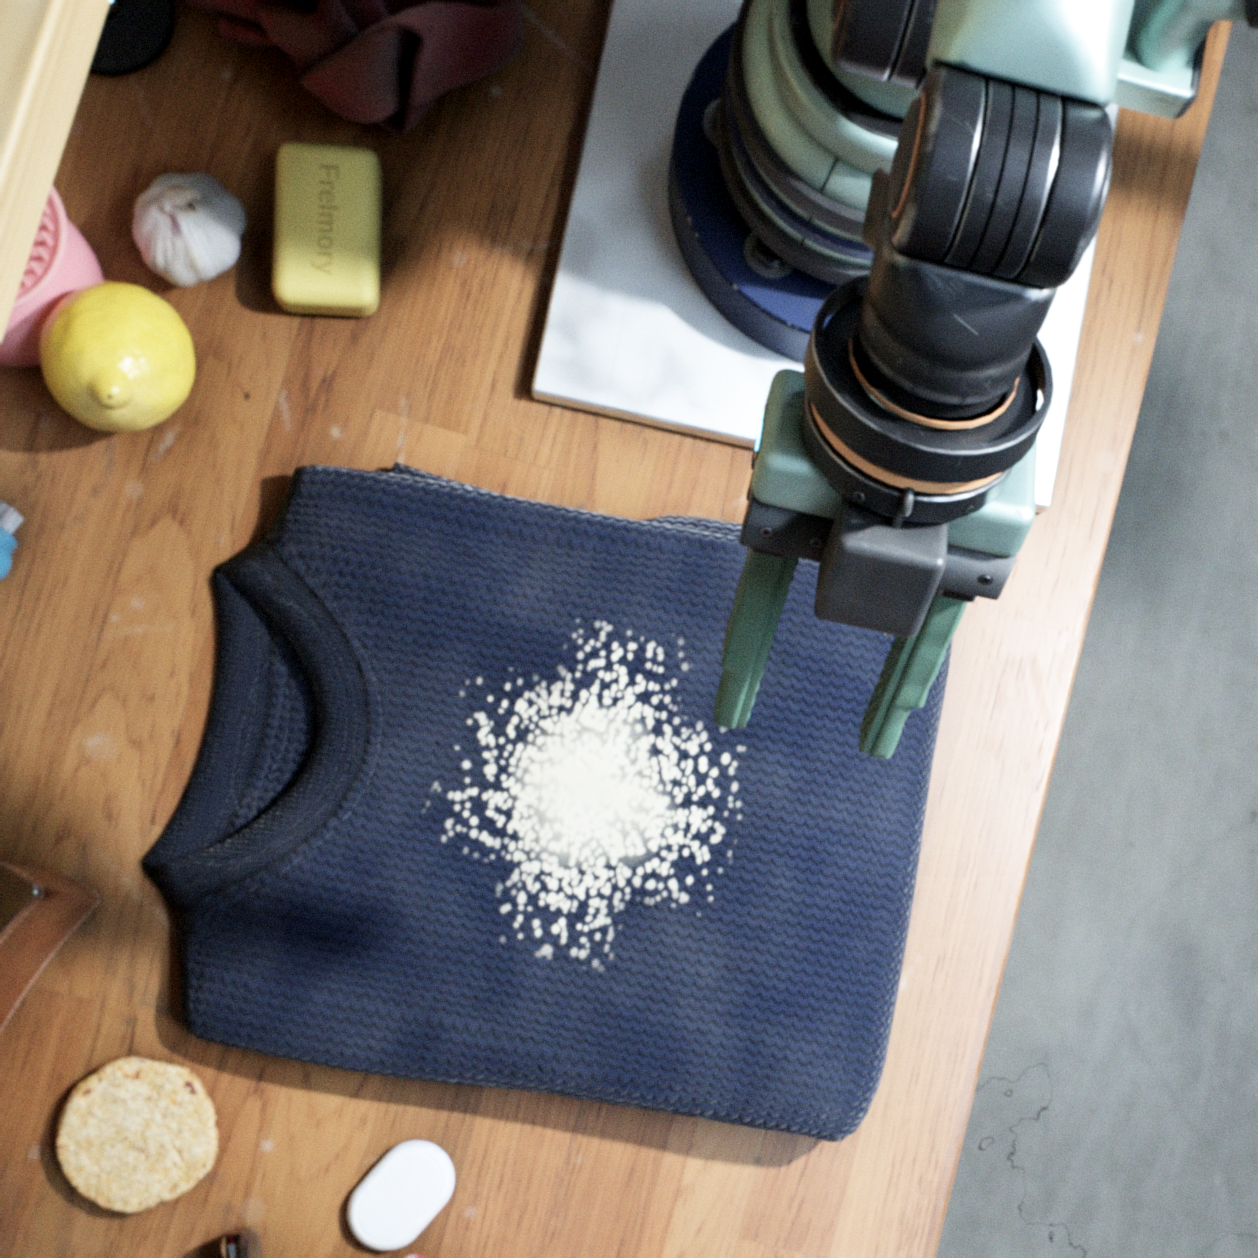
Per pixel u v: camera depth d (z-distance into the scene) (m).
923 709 0.919
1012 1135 1.875
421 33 0.865
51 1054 0.883
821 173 0.804
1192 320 1.977
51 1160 0.880
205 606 0.911
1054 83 0.470
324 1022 0.873
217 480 0.917
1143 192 1.011
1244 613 1.961
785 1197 0.936
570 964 0.880
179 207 0.878
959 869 0.964
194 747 0.905
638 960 0.881
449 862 0.886
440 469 0.936
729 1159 0.933
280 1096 0.899
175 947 0.897
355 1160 0.903
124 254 0.918
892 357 0.511
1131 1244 1.886
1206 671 1.949
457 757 0.894
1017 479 0.564
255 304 0.927
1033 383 0.546
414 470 0.922
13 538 0.885
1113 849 1.916
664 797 0.892
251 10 0.886
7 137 0.374
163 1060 0.892
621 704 0.884
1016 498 0.560
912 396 0.520
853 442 0.523
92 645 0.901
